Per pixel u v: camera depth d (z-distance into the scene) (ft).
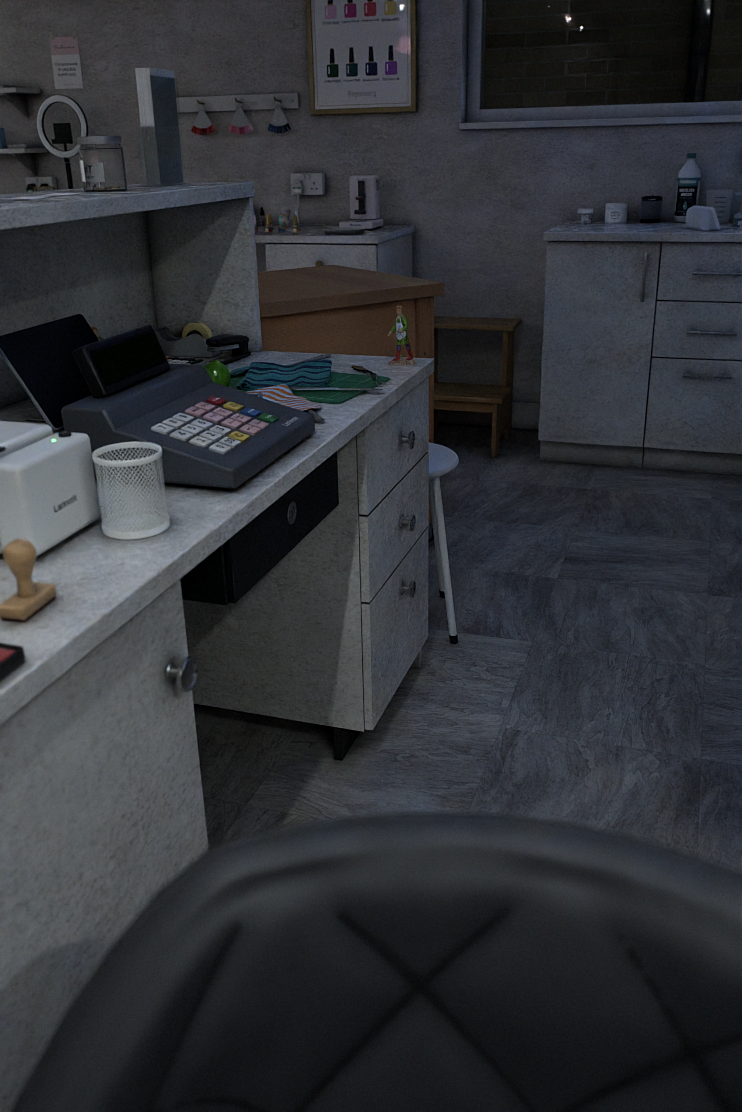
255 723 7.218
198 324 7.146
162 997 1.605
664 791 6.363
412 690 7.602
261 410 5.037
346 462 5.899
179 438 4.473
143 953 1.634
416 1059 1.752
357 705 6.542
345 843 1.723
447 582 8.127
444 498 11.653
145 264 7.253
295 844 1.723
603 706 7.327
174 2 13.702
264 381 6.214
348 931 1.711
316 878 1.705
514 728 7.081
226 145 14.224
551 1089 1.723
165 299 7.393
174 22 13.805
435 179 13.474
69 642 3.094
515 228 13.380
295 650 6.535
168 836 3.951
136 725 3.619
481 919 1.712
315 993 1.704
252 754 6.853
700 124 12.219
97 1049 1.594
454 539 10.452
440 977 1.734
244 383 6.199
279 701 6.739
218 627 6.668
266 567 4.633
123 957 1.658
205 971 1.639
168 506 4.219
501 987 1.707
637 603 8.925
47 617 3.245
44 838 3.142
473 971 1.719
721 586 9.220
